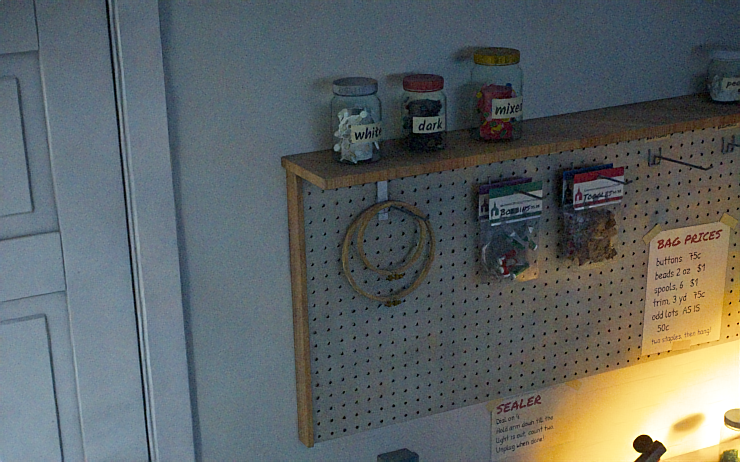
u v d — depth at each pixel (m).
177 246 2.317
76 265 2.263
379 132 2.294
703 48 2.708
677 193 2.745
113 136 2.221
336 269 2.443
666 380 2.953
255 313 2.442
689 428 3.031
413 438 2.693
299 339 2.469
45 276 2.245
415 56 2.422
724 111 2.589
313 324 2.458
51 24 2.118
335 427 2.552
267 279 2.431
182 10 2.203
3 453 2.317
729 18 2.713
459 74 2.475
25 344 2.272
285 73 2.320
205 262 2.365
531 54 2.531
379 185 2.422
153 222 2.283
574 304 2.717
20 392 2.295
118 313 2.324
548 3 2.512
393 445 2.676
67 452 2.377
